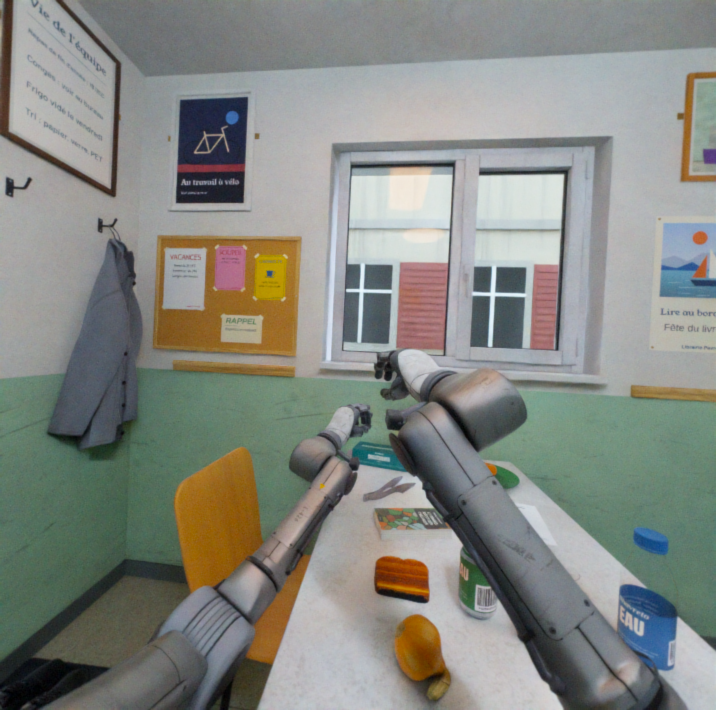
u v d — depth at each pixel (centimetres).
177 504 82.4
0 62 101.9
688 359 134.0
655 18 122.1
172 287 158.6
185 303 157.9
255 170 154.8
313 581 64.4
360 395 149.5
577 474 139.1
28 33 108.8
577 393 138.9
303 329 152.5
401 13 124.6
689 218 133.5
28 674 113.6
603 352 137.7
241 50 143.8
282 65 150.6
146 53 147.6
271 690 44.0
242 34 136.2
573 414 139.1
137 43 142.7
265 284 153.3
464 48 137.9
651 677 22.2
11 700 98.4
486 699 44.1
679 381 134.4
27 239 112.4
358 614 57.0
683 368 134.2
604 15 121.9
